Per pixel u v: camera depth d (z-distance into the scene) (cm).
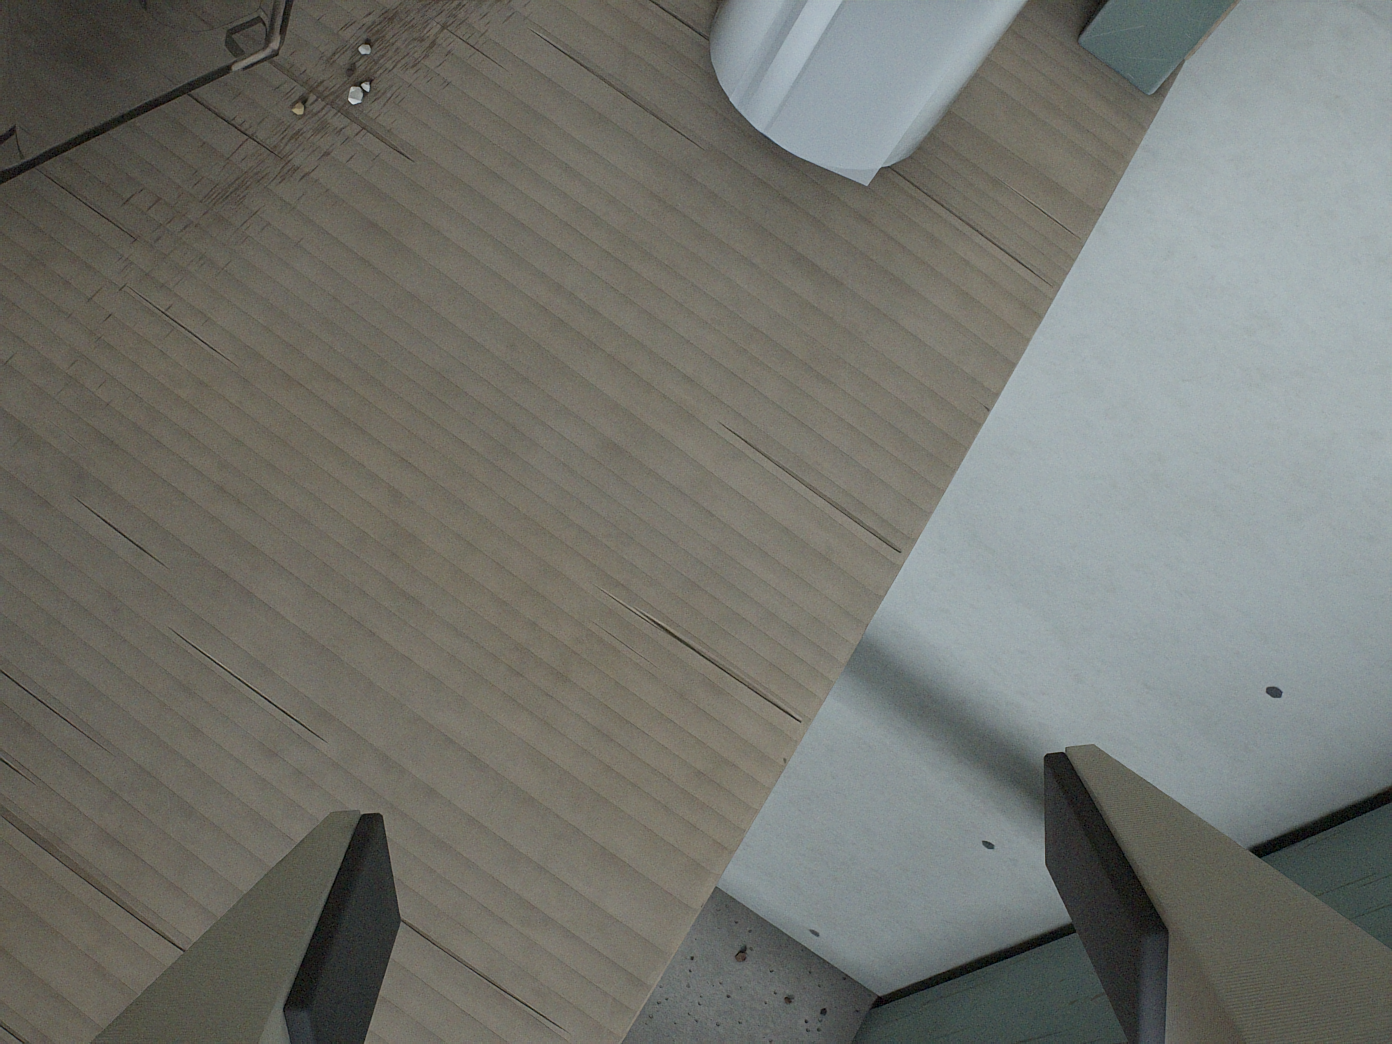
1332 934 10.1
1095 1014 88.3
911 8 37.8
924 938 113.8
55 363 34.2
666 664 36.1
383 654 34.0
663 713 35.6
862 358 41.6
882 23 38.4
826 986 125.2
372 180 38.9
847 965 124.5
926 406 41.6
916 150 45.4
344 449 35.7
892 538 39.5
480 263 38.9
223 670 32.7
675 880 34.1
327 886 12.4
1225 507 67.4
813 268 42.3
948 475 41.0
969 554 78.8
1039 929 104.1
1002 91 47.7
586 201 40.8
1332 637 69.7
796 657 37.3
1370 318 56.4
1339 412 60.3
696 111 43.3
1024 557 76.8
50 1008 28.8
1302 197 54.2
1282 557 67.8
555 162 41.0
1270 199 55.0
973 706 88.5
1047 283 44.9
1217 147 54.5
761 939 125.1
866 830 105.8
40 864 29.8
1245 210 55.9
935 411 41.6
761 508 38.7
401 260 38.2
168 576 33.1
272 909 12.0
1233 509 67.2
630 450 38.1
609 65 43.0
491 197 39.8
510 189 40.1
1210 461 65.9
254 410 35.3
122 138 37.1
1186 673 76.9
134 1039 10.2
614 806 34.3
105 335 34.9
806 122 42.0
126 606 32.5
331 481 35.3
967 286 43.8
